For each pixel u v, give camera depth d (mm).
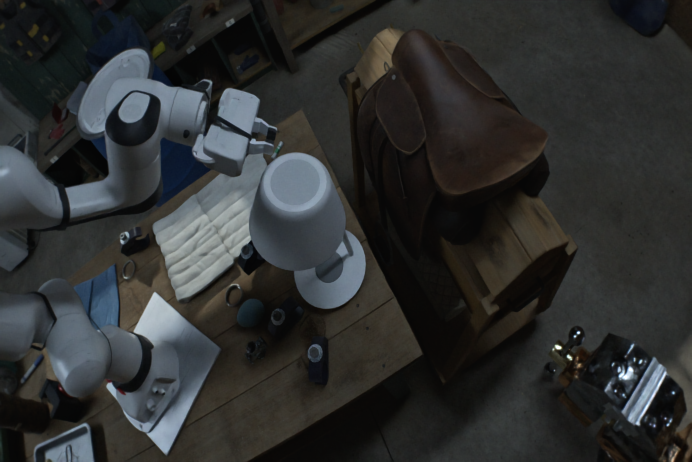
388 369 922
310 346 905
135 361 880
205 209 1190
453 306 1529
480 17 2299
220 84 2439
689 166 1677
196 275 1103
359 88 1271
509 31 2213
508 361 1598
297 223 705
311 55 2472
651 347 1459
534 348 1590
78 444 1014
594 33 2085
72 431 1000
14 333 586
